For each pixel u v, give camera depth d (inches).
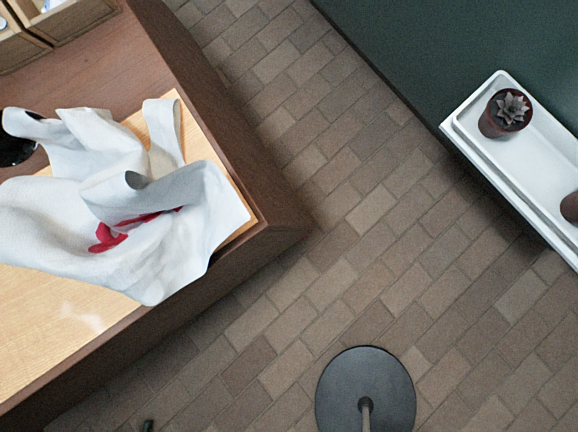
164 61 17.97
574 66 19.04
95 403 40.17
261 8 47.98
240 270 27.49
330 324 41.34
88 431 39.75
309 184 44.03
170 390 40.29
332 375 39.89
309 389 40.20
